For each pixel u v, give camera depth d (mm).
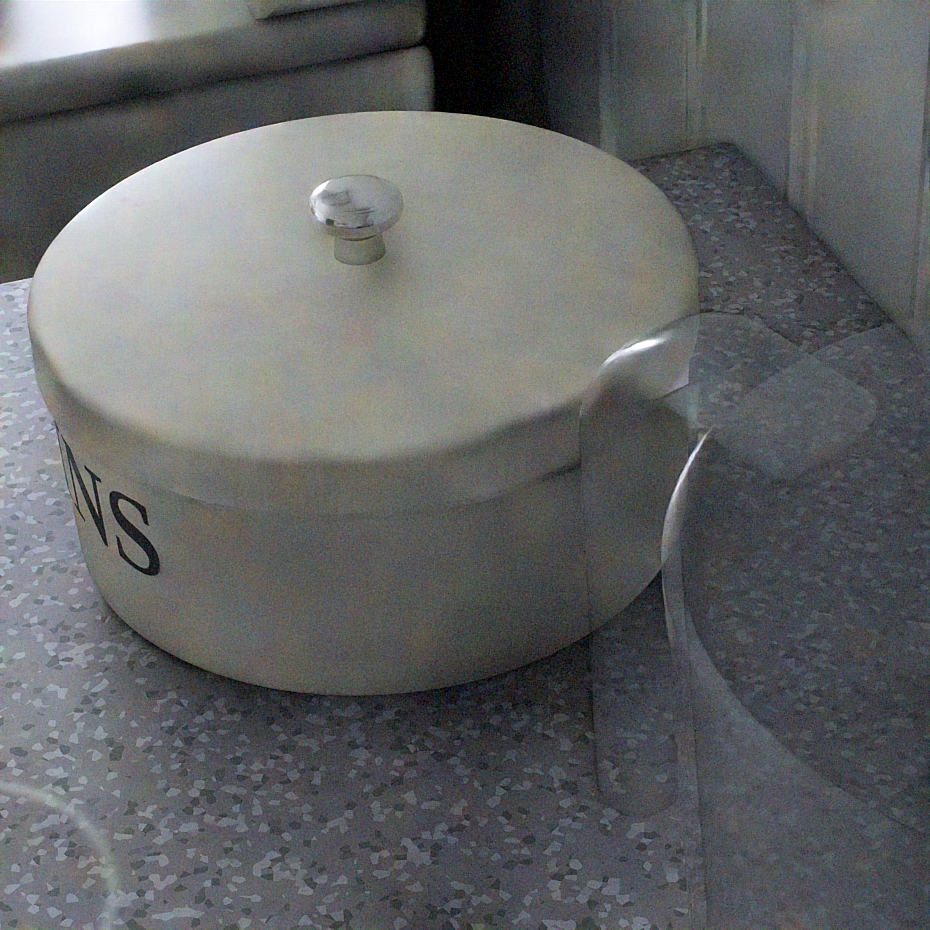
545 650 471
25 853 435
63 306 476
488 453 431
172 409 441
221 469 433
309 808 441
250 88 750
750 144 657
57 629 492
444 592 450
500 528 446
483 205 499
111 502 464
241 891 424
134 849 434
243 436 432
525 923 413
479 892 420
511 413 433
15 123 735
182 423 437
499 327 457
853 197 591
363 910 418
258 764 453
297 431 432
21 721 467
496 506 442
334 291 471
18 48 736
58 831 440
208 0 758
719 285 595
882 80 556
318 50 748
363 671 461
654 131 741
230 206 506
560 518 453
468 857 428
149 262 487
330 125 538
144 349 459
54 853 435
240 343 457
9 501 533
